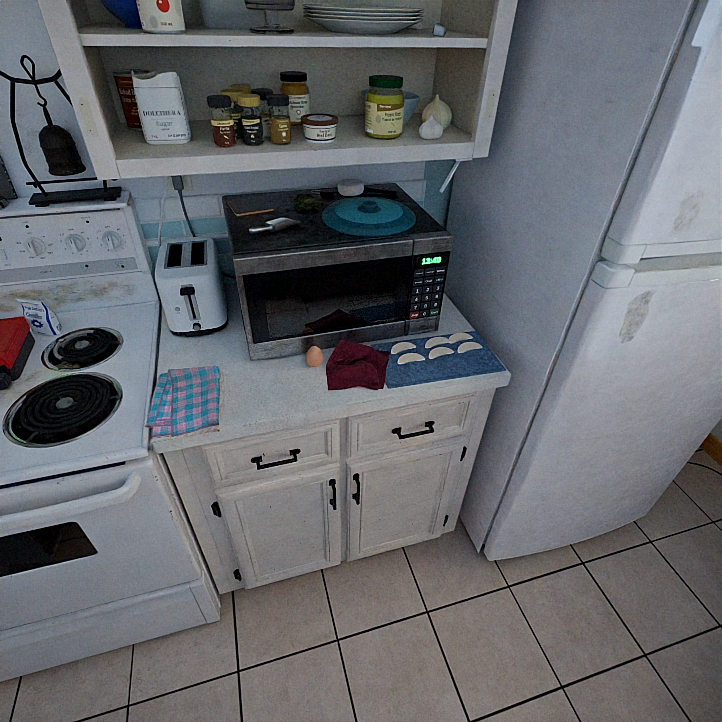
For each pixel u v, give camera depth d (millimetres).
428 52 1192
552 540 1608
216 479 1093
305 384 1078
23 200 1110
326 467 1205
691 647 1487
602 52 811
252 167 944
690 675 1425
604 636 1505
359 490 1245
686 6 660
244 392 1051
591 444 1251
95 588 1162
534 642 1486
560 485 1363
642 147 776
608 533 1796
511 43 1043
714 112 708
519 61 1027
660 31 703
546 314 1080
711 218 837
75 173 1063
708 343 1087
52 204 1096
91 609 1236
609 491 1472
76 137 1095
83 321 1256
